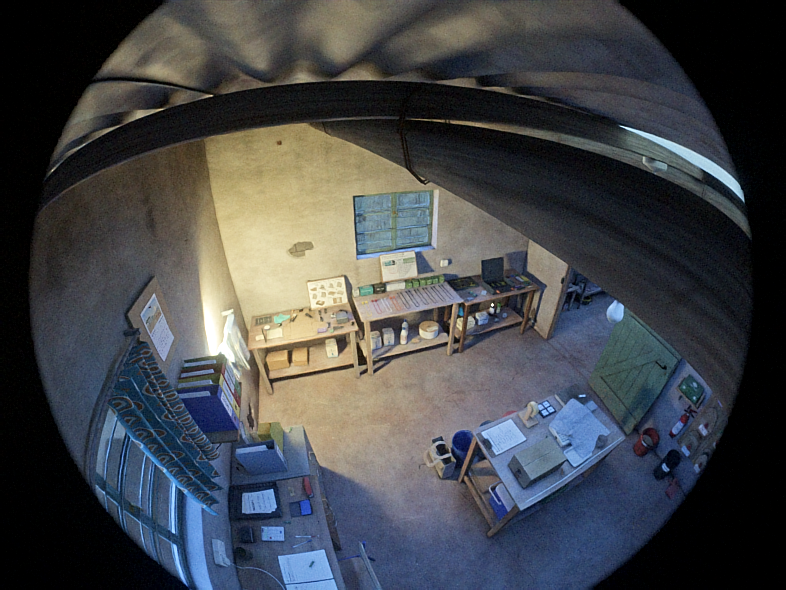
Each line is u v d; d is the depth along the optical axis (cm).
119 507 53.6
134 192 111.8
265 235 296.2
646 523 135.7
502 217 22.3
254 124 29.5
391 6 9.5
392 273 351.6
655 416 220.0
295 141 261.5
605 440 164.5
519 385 334.0
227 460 173.5
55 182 19.6
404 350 369.6
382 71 31.3
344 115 32.4
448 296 350.3
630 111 27.1
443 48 18.1
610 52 10.9
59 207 51.0
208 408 132.8
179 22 7.7
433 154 29.3
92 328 71.9
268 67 21.1
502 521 161.4
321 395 329.8
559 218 15.3
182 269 173.3
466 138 24.9
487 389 332.7
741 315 5.2
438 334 395.9
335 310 346.1
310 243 318.3
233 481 164.6
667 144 49.2
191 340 170.4
